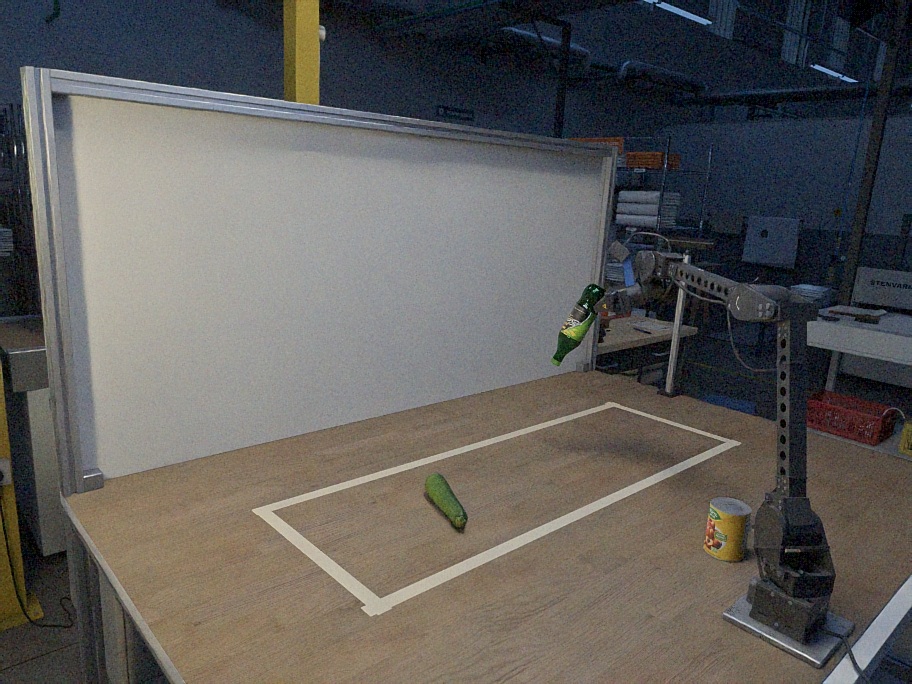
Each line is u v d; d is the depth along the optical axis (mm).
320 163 1697
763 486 1652
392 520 1389
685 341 3452
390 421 1966
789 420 1098
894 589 1234
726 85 11624
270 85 6264
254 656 975
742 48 11718
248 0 5726
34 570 2514
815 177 8775
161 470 1564
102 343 1437
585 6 5163
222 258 1576
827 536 1419
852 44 14953
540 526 1397
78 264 1374
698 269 1437
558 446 1841
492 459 1729
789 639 1058
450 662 984
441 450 1770
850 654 1026
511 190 2182
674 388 3530
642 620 1105
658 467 1735
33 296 5344
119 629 1756
